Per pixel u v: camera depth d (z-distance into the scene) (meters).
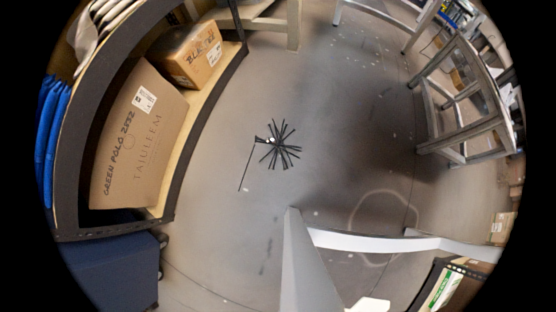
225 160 0.529
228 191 0.499
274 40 0.690
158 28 0.418
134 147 0.285
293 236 0.194
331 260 0.415
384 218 0.442
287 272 0.113
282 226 0.461
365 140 0.527
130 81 0.216
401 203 0.450
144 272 0.220
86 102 0.095
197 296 0.363
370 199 0.468
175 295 0.349
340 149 0.522
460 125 0.387
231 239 0.452
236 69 0.641
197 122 0.507
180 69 0.388
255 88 0.604
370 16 0.804
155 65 0.395
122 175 0.249
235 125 0.563
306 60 0.639
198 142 0.552
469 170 0.430
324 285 0.081
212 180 0.511
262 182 0.504
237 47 0.583
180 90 0.536
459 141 0.249
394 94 0.580
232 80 0.624
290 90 0.594
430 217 0.410
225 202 0.489
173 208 0.464
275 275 0.408
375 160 0.504
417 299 0.234
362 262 0.400
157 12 0.161
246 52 0.644
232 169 0.519
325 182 0.495
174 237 0.448
